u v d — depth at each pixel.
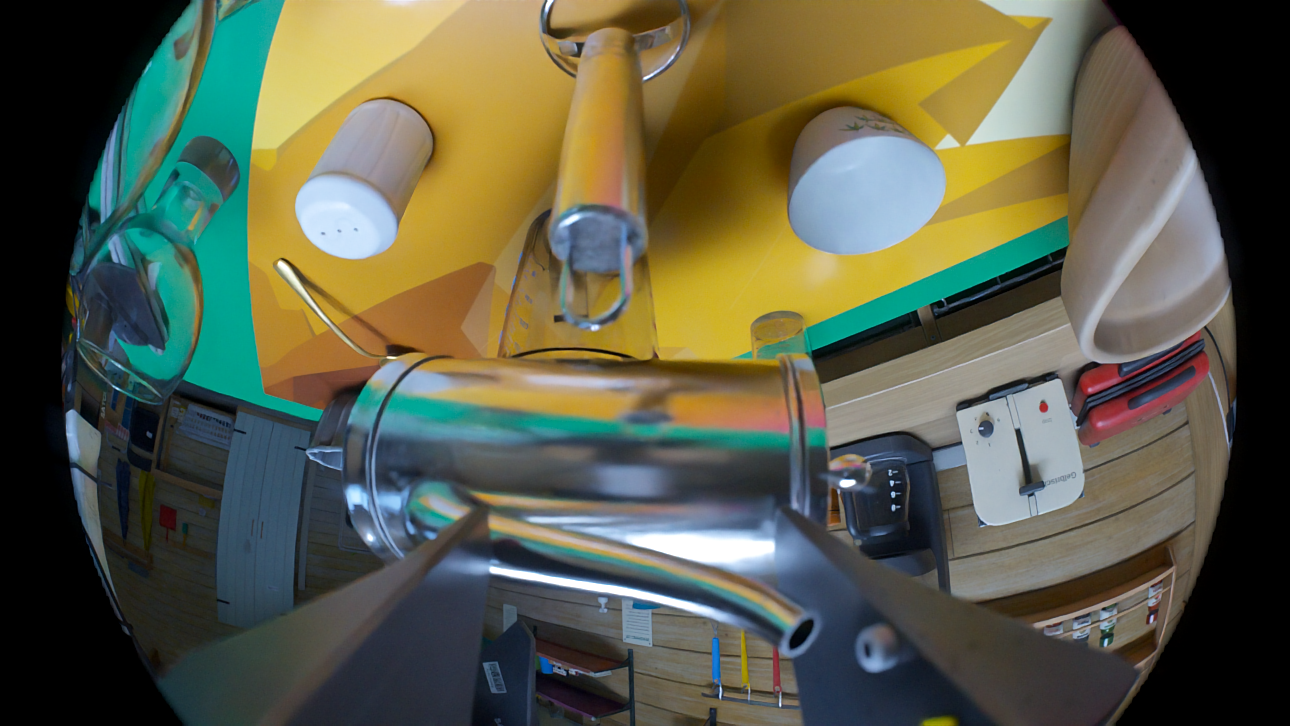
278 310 0.325
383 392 0.127
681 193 0.246
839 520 0.848
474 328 0.382
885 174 0.196
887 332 0.581
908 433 0.663
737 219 0.266
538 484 0.107
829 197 0.213
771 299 0.353
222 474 2.727
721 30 0.151
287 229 0.234
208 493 2.292
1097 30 0.078
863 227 0.208
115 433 1.101
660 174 0.232
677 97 0.185
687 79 0.175
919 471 0.717
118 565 1.276
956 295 0.778
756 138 0.207
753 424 0.104
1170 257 0.143
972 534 0.744
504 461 0.109
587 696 1.360
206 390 2.424
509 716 0.154
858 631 0.051
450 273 0.305
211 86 0.114
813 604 0.066
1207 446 0.266
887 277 0.321
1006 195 0.222
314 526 3.300
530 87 0.175
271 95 0.140
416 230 0.258
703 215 0.263
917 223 0.187
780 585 0.082
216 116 0.134
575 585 0.081
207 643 1.913
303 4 0.101
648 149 0.215
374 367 0.452
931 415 0.571
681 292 0.343
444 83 0.165
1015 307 0.390
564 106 0.187
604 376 0.123
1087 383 0.396
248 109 0.141
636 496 0.102
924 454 0.691
